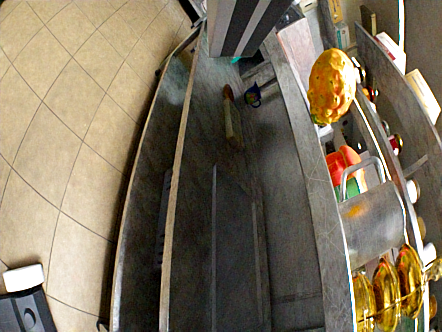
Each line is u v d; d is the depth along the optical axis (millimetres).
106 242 649
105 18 865
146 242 640
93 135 713
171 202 436
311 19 2548
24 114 346
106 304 539
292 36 665
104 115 796
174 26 1735
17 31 232
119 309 438
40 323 165
